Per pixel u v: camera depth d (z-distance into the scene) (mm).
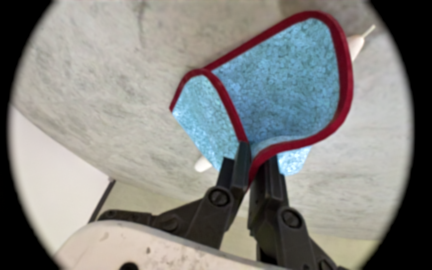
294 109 111
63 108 306
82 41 152
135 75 171
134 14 117
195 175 371
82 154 609
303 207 334
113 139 349
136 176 585
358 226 344
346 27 84
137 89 188
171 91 174
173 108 176
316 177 223
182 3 102
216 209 66
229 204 69
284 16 92
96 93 222
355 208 269
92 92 223
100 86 206
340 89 79
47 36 158
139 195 1264
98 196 783
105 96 221
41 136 556
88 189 736
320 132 82
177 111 175
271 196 74
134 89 190
